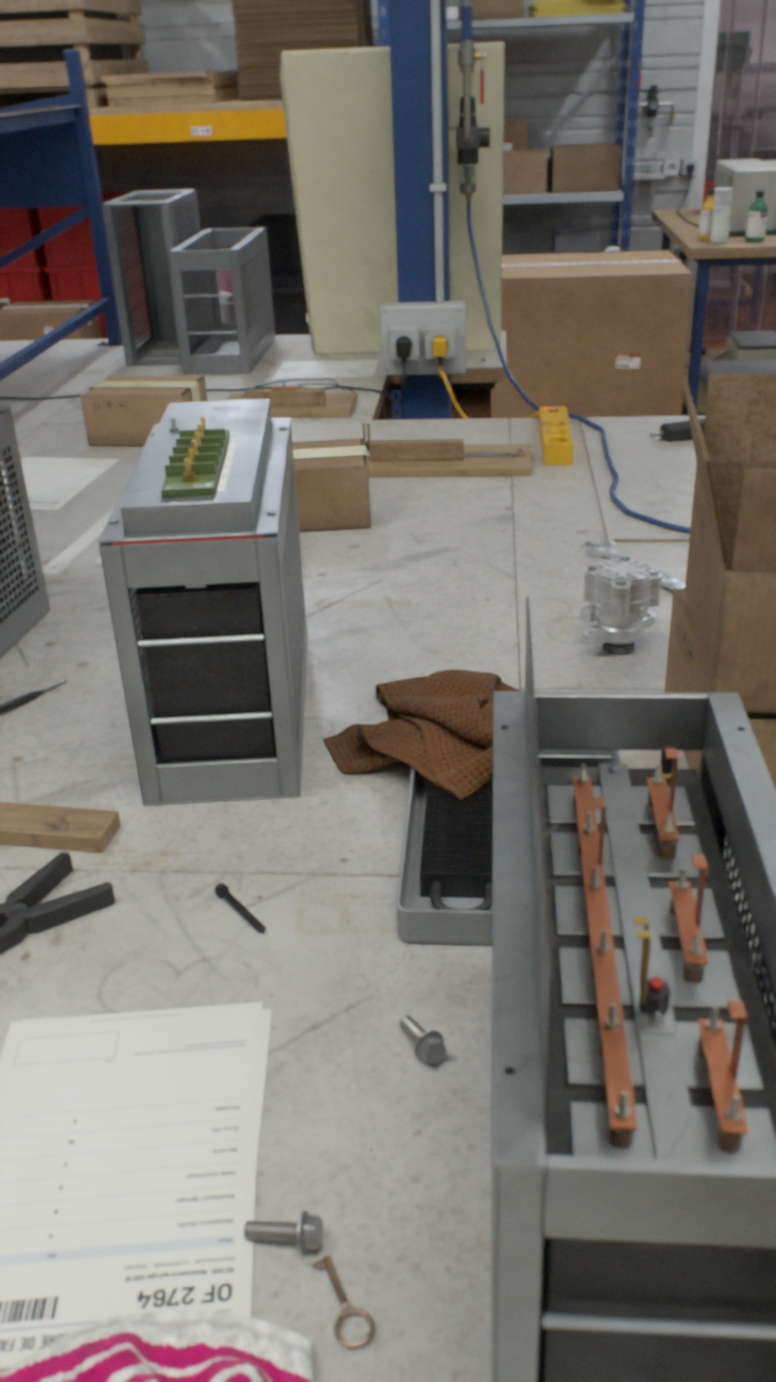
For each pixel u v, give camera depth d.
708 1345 0.534
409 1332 0.719
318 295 2.991
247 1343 0.710
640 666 1.480
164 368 3.028
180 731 1.209
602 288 4.219
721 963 0.646
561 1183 0.473
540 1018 0.524
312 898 1.094
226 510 1.096
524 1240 0.493
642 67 5.410
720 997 0.623
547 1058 0.467
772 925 0.618
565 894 0.703
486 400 5.845
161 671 1.174
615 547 1.834
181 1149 0.844
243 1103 0.879
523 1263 0.500
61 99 2.991
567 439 2.214
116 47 5.313
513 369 4.380
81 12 4.659
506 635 1.572
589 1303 0.526
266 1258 0.767
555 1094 0.573
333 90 2.631
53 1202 0.808
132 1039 0.941
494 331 2.749
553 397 4.424
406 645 1.556
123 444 2.413
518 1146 0.478
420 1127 0.856
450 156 2.720
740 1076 0.575
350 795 1.245
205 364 2.937
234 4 4.667
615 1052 0.569
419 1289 0.744
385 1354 0.708
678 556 1.793
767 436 1.235
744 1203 0.471
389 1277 0.752
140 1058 0.923
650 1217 0.479
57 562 1.842
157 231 3.176
